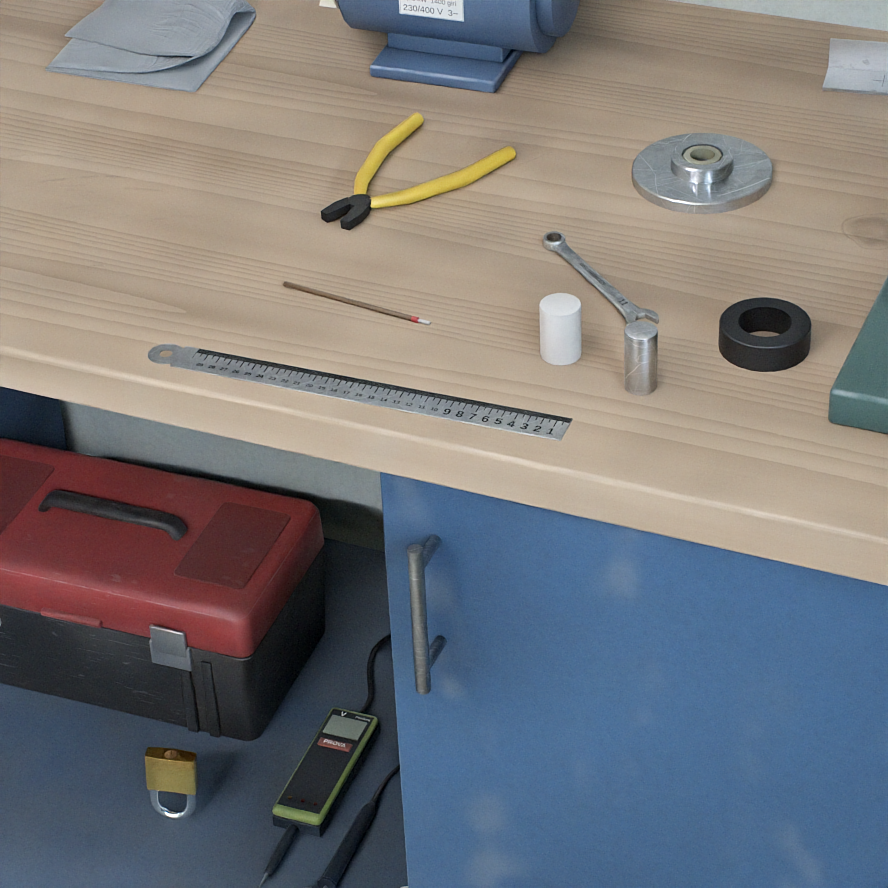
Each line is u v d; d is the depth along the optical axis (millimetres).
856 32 2229
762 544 1691
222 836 2454
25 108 2182
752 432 1751
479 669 1909
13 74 2234
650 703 1857
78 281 1950
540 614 1849
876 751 1794
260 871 2414
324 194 2043
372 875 2403
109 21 2293
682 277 1918
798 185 2021
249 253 1974
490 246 1967
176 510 2590
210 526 2563
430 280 1930
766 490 1697
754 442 1742
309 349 1860
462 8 2138
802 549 1680
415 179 2056
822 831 1862
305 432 1803
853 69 2168
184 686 2531
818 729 1804
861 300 1881
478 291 1915
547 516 1790
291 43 2262
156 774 2433
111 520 2581
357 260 1959
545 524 1795
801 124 2101
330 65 2225
